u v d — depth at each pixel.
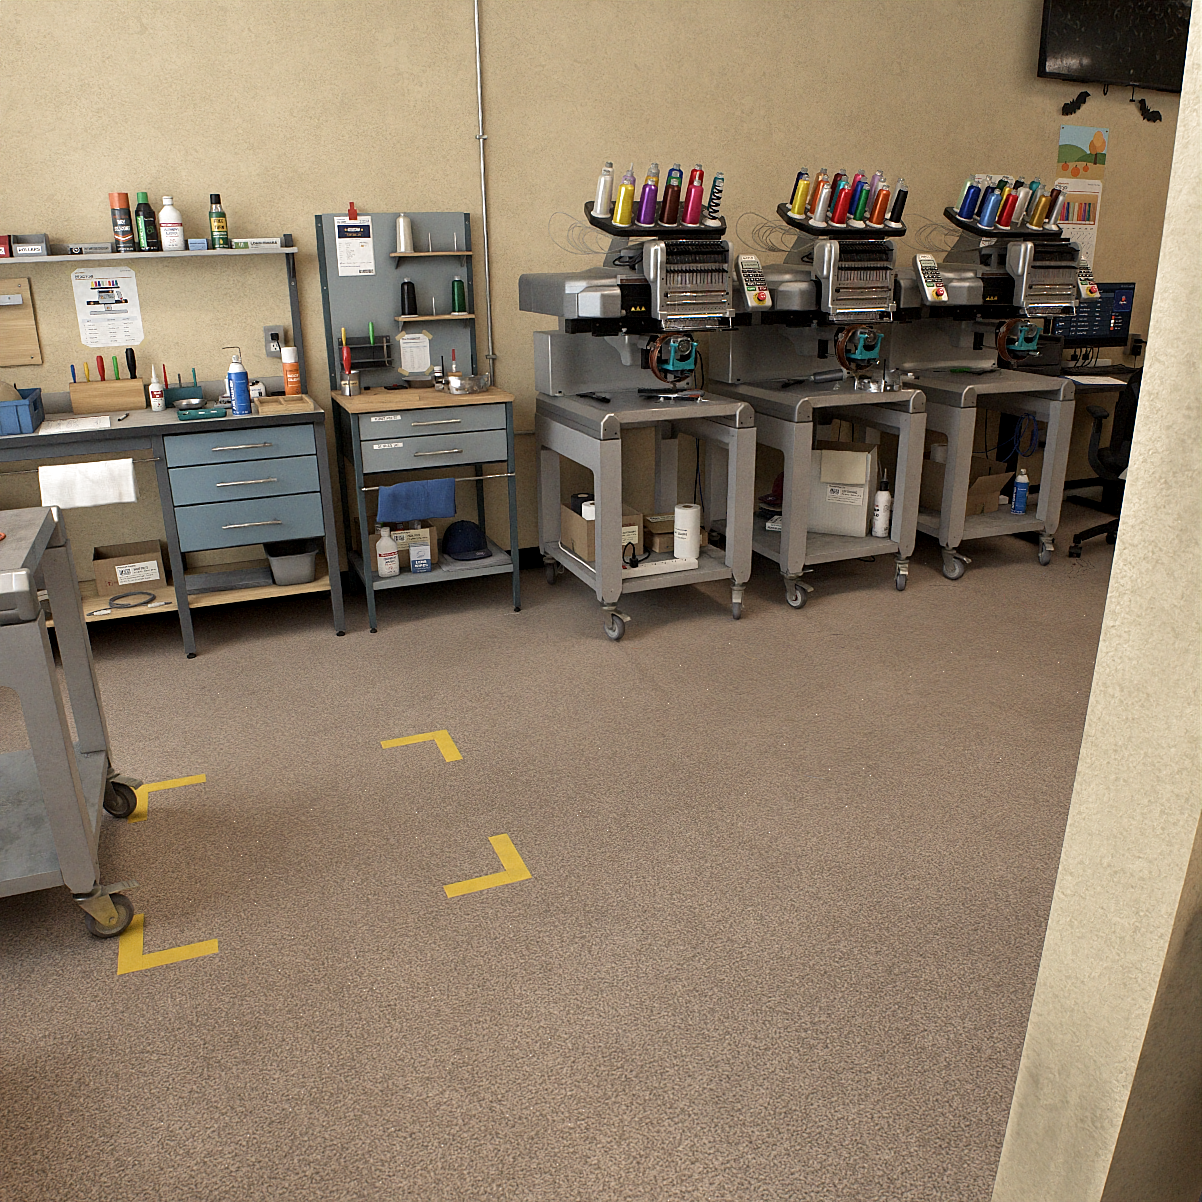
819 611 3.906
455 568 3.817
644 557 3.908
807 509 3.825
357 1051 1.775
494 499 4.315
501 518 4.355
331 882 2.265
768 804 2.561
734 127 4.195
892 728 2.951
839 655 3.484
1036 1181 0.970
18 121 3.236
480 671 3.399
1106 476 4.320
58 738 1.873
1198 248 0.682
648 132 4.064
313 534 3.564
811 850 2.361
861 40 4.285
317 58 3.522
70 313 3.480
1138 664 0.783
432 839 2.430
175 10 3.307
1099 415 4.227
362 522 3.605
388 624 3.838
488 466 4.258
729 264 3.330
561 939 2.068
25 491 3.604
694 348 3.397
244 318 3.708
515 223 3.979
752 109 4.199
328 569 3.651
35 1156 1.549
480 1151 1.569
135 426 3.209
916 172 4.594
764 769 2.733
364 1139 1.592
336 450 3.965
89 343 3.533
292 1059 1.756
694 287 3.320
